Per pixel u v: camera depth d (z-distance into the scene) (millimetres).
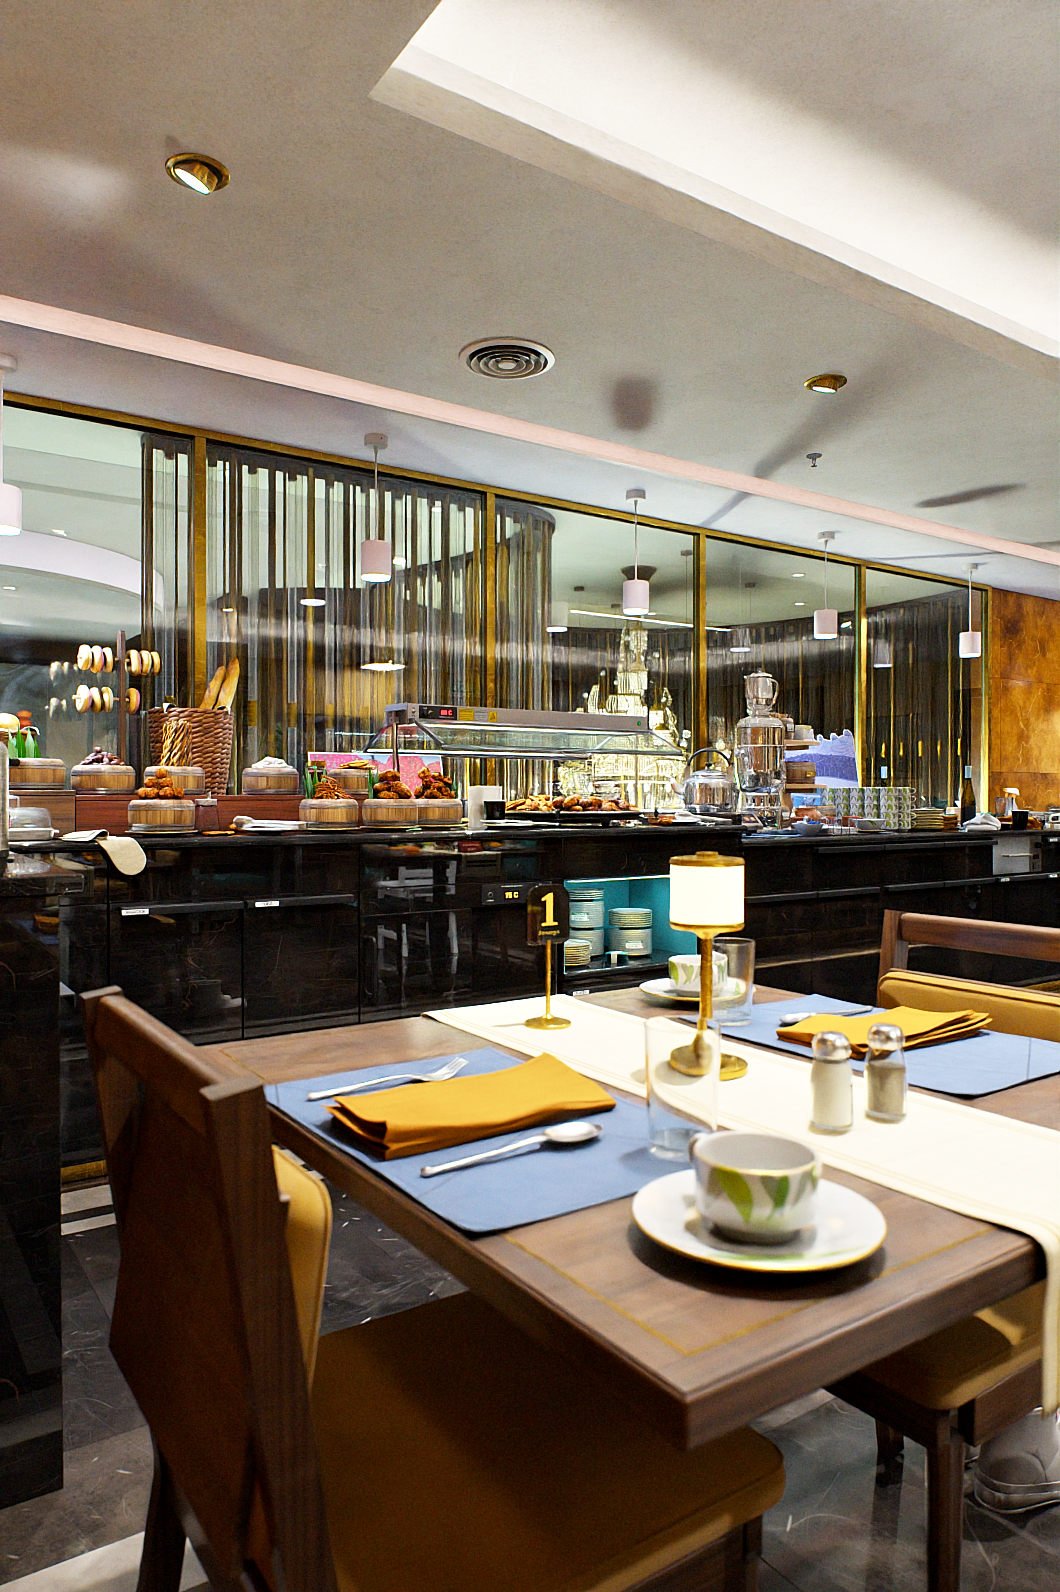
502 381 3403
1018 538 5475
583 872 3752
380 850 3296
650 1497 863
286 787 3418
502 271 2684
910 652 7224
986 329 3180
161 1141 917
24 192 2322
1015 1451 1522
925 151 2558
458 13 2105
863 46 2196
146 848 2858
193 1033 2966
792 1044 1285
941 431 3863
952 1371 1061
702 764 5161
